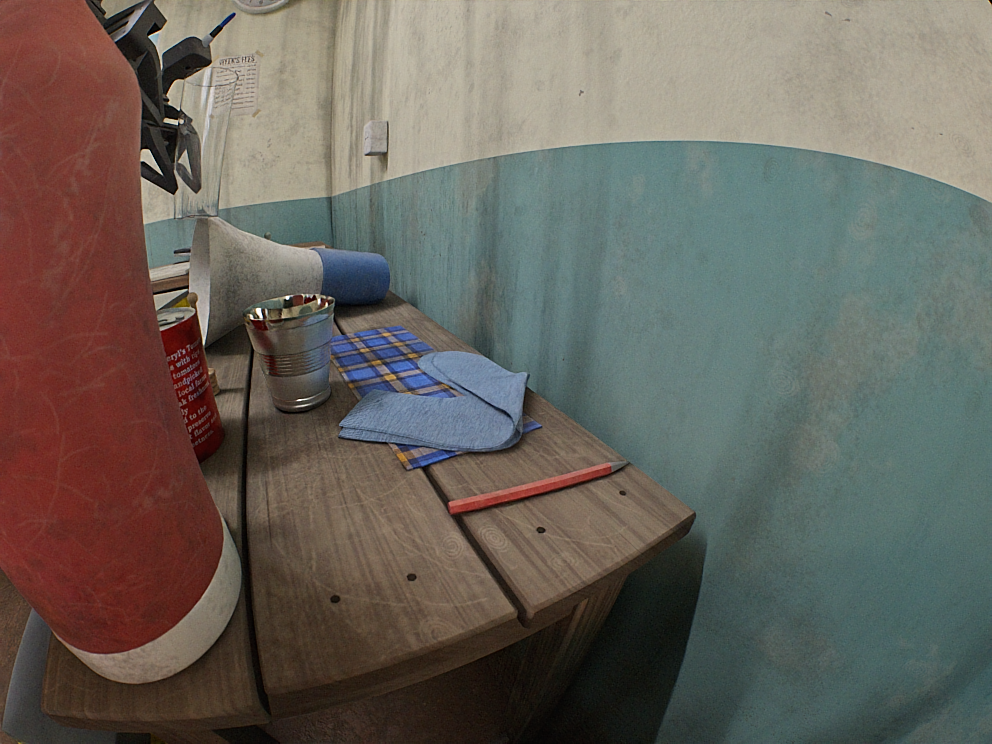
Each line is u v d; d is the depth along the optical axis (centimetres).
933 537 8.9
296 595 17.2
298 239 155.9
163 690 10.6
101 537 8.7
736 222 18.9
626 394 30.7
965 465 7.5
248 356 46.5
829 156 12.2
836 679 12.9
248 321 29.0
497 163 40.6
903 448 11.3
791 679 16.3
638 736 31.7
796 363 17.3
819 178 13.2
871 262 11.9
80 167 6.3
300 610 16.4
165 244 128.1
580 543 21.3
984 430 6.4
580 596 19.1
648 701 30.5
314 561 19.4
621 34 21.1
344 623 16.1
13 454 5.9
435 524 22.6
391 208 78.4
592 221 30.2
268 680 12.6
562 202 32.9
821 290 15.0
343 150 120.4
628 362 29.9
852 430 14.3
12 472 5.9
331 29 118.7
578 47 25.3
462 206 50.0
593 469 26.4
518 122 35.6
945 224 7.2
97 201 7.5
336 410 34.6
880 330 12.1
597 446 30.4
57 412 7.2
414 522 22.7
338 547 20.5
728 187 18.7
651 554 21.6
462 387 38.5
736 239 19.3
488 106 39.6
